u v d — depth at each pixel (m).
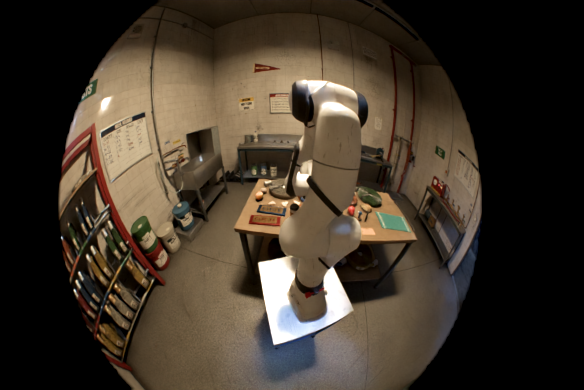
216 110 2.720
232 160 3.385
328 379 0.501
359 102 0.214
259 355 0.775
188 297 1.158
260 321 1.041
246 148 2.630
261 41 1.683
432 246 1.163
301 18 1.158
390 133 2.094
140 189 1.205
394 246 1.492
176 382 0.329
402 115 1.704
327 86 0.221
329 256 0.334
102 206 0.584
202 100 2.161
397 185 2.672
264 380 0.576
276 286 0.576
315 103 0.233
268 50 1.809
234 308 1.136
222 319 1.031
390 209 0.961
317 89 0.221
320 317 0.434
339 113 0.187
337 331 0.871
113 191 0.753
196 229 1.935
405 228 0.744
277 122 2.704
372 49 1.106
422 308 0.553
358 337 0.752
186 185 1.836
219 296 1.225
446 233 0.865
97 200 0.501
